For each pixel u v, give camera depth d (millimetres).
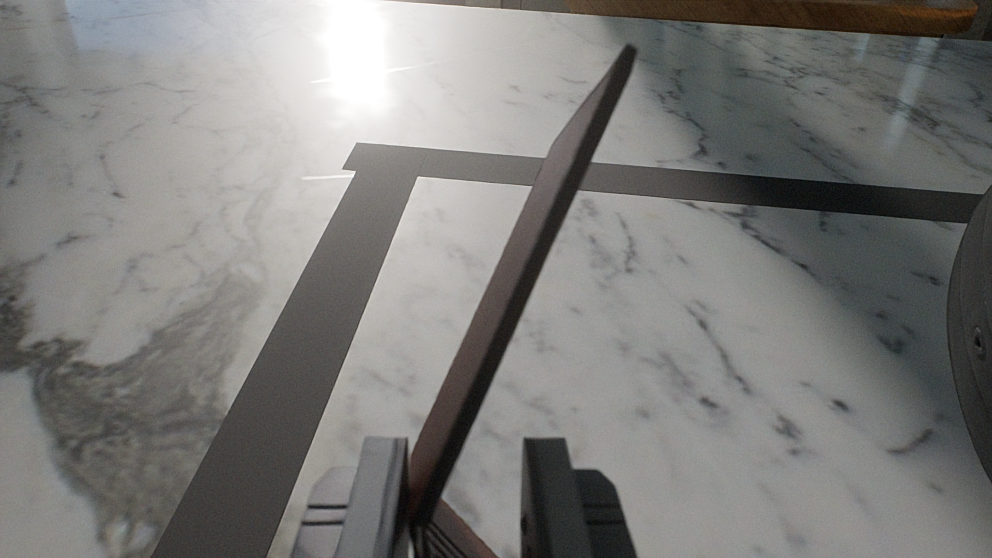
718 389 370
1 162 512
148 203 480
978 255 287
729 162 548
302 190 498
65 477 317
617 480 325
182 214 471
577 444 340
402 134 564
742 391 369
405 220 475
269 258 439
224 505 308
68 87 605
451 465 113
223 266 432
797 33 761
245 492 313
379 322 399
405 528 131
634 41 729
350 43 699
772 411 360
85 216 466
